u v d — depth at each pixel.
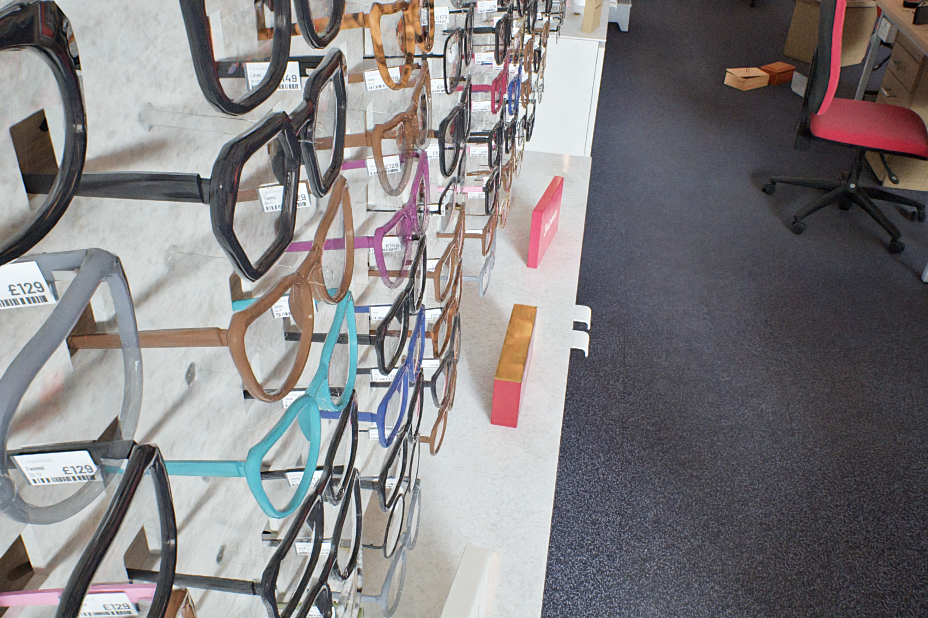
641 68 5.451
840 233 3.571
